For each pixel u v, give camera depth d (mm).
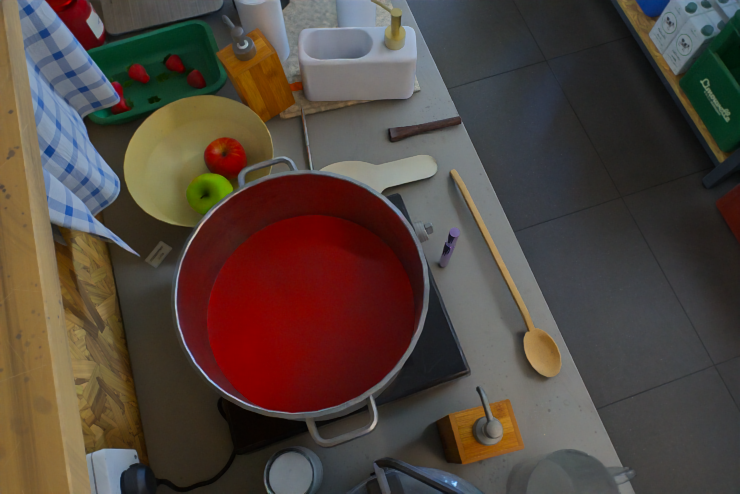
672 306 1774
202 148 938
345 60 876
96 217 879
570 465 770
